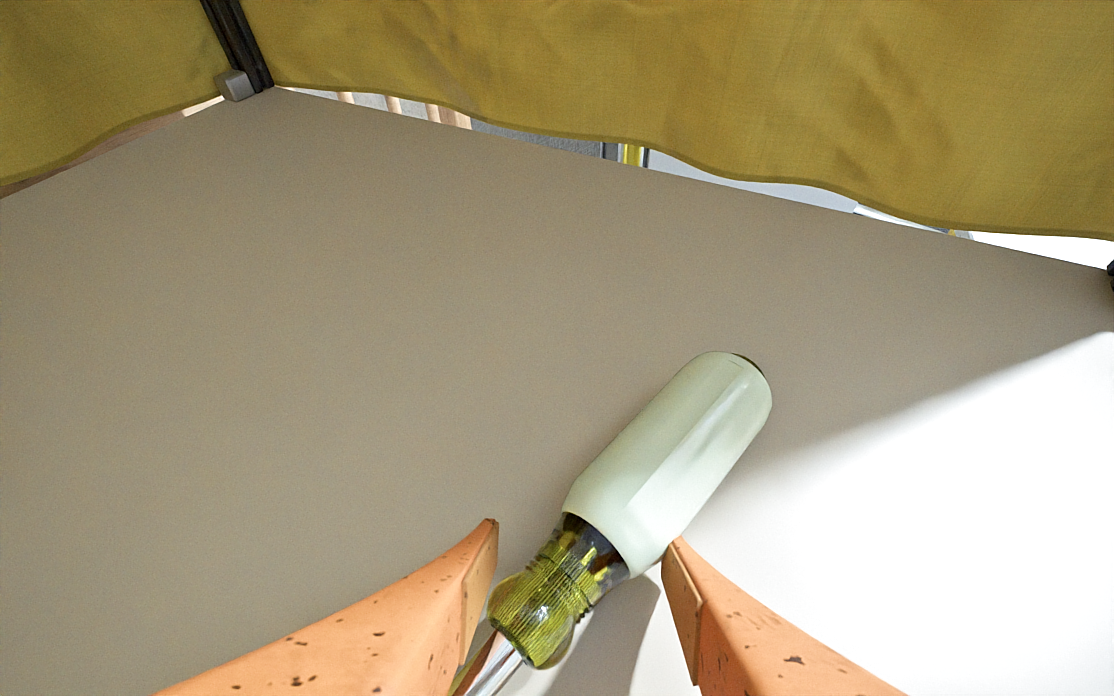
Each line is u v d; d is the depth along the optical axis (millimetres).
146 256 270
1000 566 147
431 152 335
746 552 153
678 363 204
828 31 231
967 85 214
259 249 270
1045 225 243
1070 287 223
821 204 920
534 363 207
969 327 210
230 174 327
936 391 189
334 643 78
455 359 210
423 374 206
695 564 119
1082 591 141
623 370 202
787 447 176
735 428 150
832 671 77
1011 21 195
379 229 277
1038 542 151
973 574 146
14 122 319
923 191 248
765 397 158
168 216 296
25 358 222
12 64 311
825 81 247
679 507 135
